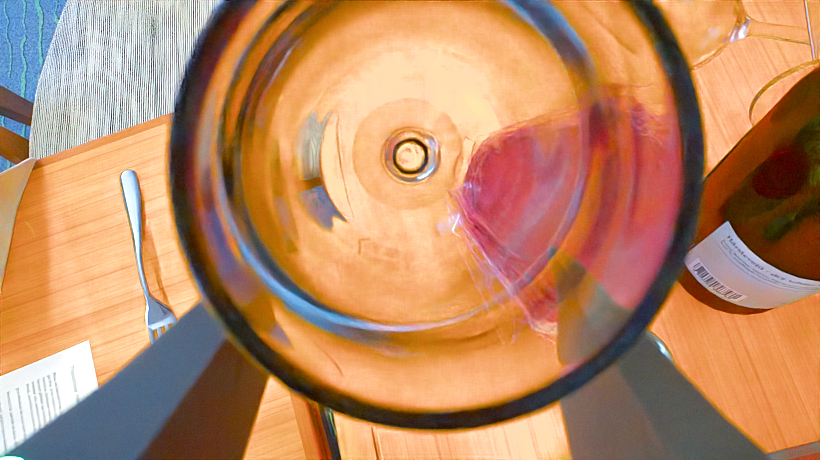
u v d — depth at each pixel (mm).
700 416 70
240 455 91
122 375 71
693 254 323
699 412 71
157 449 64
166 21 934
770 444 328
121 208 546
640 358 79
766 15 412
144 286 501
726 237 283
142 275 504
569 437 94
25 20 1603
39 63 1553
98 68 920
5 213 542
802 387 336
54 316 520
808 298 350
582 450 89
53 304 523
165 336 77
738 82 398
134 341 505
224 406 81
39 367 506
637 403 72
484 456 342
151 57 915
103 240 538
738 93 396
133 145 566
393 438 350
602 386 82
